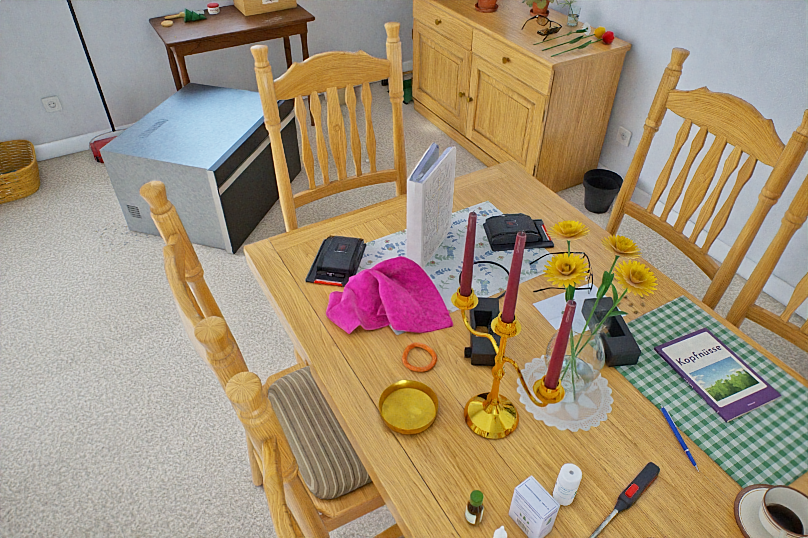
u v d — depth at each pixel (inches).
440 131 143.25
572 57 103.31
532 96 109.45
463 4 124.39
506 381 49.84
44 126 129.70
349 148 137.11
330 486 54.39
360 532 70.18
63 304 98.68
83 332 93.99
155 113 112.34
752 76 91.67
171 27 122.75
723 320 55.19
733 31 91.96
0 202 120.06
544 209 68.37
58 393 85.13
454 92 131.88
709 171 67.01
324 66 71.82
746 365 50.62
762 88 90.93
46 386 86.06
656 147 111.87
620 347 50.21
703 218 68.65
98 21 123.39
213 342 33.96
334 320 54.05
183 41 117.28
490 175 73.76
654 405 48.06
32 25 118.11
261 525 70.78
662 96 68.56
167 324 95.32
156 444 78.96
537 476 43.36
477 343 50.62
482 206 68.73
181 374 87.75
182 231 48.15
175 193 103.58
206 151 101.86
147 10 126.74
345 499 54.55
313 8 144.42
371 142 79.66
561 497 41.09
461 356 51.88
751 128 61.34
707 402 48.01
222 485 74.60
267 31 125.97
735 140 63.54
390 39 72.57
